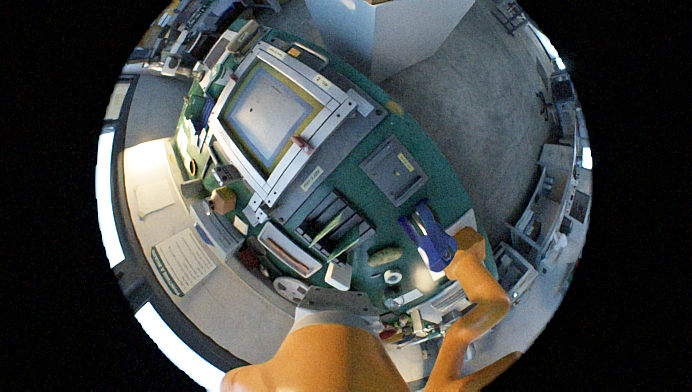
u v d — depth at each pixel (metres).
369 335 0.055
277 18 0.796
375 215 0.346
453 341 0.098
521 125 0.695
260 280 0.449
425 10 0.224
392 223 0.346
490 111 0.788
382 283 0.397
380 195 0.334
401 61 0.701
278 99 0.259
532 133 0.647
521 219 0.741
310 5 0.377
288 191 0.344
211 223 0.352
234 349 0.127
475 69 0.708
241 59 0.286
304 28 0.836
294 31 0.850
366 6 0.222
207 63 0.280
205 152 0.382
